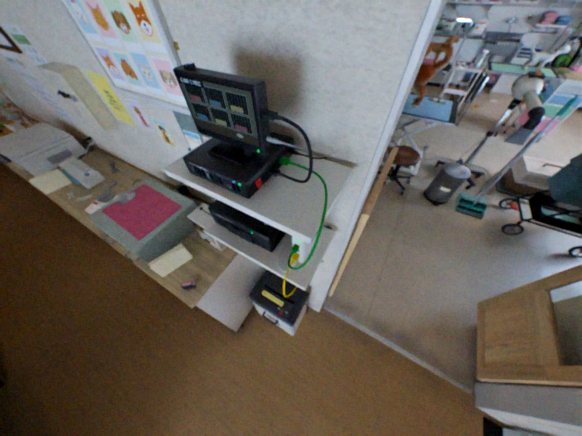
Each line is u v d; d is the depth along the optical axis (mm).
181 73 351
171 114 740
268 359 1398
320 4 317
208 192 440
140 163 1313
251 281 1310
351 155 474
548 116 2750
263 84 307
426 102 2264
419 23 277
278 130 535
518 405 1003
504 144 2960
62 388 1325
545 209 1902
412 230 2045
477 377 1252
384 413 1218
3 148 1304
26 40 925
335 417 1211
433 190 2198
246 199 414
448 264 1807
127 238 857
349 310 1585
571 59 3319
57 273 1836
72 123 1478
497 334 1252
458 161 2489
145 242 842
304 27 348
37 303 1672
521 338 1099
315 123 464
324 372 1347
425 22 269
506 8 3560
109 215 936
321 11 322
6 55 1197
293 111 472
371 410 1227
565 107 1443
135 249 822
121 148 1300
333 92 397
